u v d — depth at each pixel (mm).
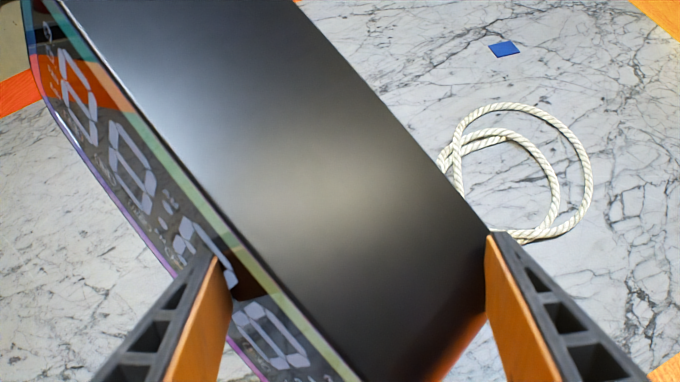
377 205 110
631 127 489
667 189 439
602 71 543
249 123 105
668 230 413
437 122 521
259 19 116
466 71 564
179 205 111
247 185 100
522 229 435
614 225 425
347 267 102
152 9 105
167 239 135
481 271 116
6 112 637
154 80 99
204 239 112
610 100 515
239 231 96
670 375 338
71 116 139
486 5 639
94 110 118
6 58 888
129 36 100
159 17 105
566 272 405
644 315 371
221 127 102
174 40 105
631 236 415
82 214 504
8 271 471
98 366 401
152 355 82
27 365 406
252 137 104
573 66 553
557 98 524
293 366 122
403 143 120
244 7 115
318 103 114
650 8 614
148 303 434
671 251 400
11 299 450
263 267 96
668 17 600
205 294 101
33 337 423
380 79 570
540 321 83
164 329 92
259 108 107
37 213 514
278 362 130
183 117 99
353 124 116
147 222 140
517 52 573
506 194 459
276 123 108
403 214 112
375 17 644
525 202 451
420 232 113
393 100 548
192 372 89
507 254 104
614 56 557
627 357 72
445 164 478
